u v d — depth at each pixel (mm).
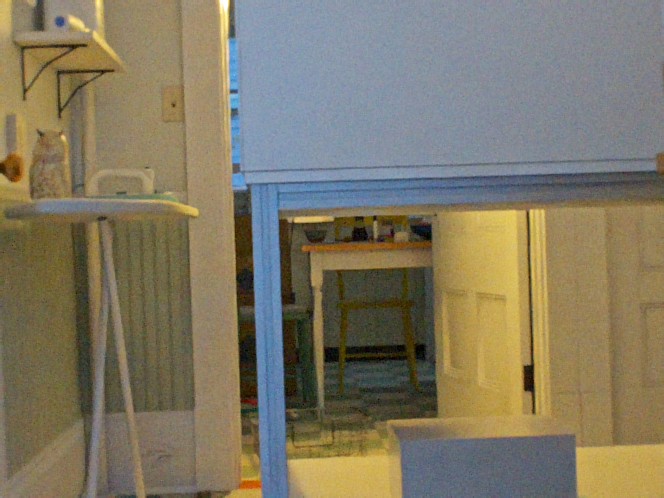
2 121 2945
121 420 3900
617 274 4043
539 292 3974
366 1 2057
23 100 3178
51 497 3283
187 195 3898
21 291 3066
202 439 3898
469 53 2065
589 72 2073
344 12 2056
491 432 2465
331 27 2056
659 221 4057
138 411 3912
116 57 3496
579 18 2072
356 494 2669
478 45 2066
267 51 2052
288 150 2055
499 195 2086
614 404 4048
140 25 3903
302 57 2054
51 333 3428
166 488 3897
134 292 3907
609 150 2076
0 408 2251
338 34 2056
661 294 4048
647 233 4057
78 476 3697
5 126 2975
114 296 2886
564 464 2419
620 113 2076
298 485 2786
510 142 2070
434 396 5969
